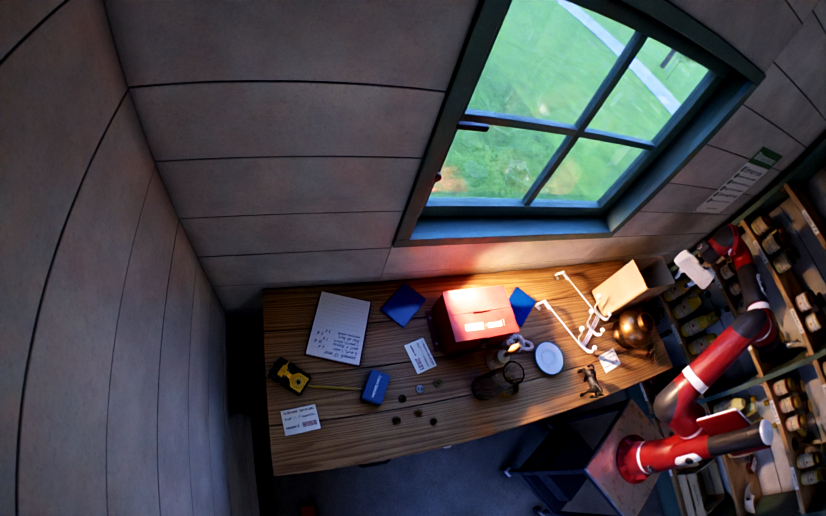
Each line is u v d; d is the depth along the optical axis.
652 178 1.020
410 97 0.596
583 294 1.363
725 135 0.836
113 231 0.422
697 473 1.521
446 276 1.268
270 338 0.993
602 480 1.089
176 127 0.530
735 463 1.329
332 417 0.912
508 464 1.737
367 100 0.584
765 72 0.617
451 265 1.199
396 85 0.569
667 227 1.343
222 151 0.602
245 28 0.425
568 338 1.227
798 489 0.886
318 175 0.716
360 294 1.143
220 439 0.880
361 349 1.029
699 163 0.948
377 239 0.971
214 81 0.486
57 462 0.228
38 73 0.229
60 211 0.295
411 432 0.936
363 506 1.483
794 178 1.090
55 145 0.278
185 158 0.591
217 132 0.564
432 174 0.768
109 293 0.402
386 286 1.181
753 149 0.929
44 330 0.254
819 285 1.116
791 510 0.909
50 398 0.244
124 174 0.455
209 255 0.869
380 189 0.795
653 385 1.947
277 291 1.080
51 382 0.252
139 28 0.372
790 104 0.734
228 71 0.475
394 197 0.830
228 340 1.175
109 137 0.400
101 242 0.387
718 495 1.497
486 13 0.466
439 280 1.242
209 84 0.483
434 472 1.646
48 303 0.266
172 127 0.527
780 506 1.007
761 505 1.141
